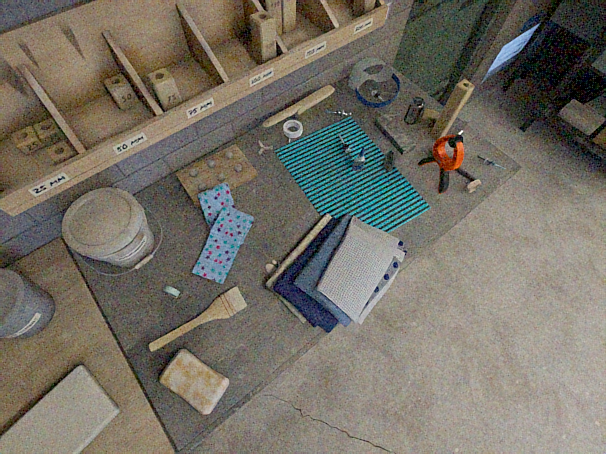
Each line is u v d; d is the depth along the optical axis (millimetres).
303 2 772
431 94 2078
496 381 1572
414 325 1678
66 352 744
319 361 1589
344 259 800
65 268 831
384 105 1112
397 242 882
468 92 882
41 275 821
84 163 568
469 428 1482
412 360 1603
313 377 1557
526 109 2387
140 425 686
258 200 936
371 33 1091
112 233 713
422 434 1466
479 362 1608
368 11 786
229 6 696
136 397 709
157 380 725
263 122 972
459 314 1710
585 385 1575
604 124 2132
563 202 2038
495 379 1576
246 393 719
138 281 822
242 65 716
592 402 1543
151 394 712
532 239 1917
